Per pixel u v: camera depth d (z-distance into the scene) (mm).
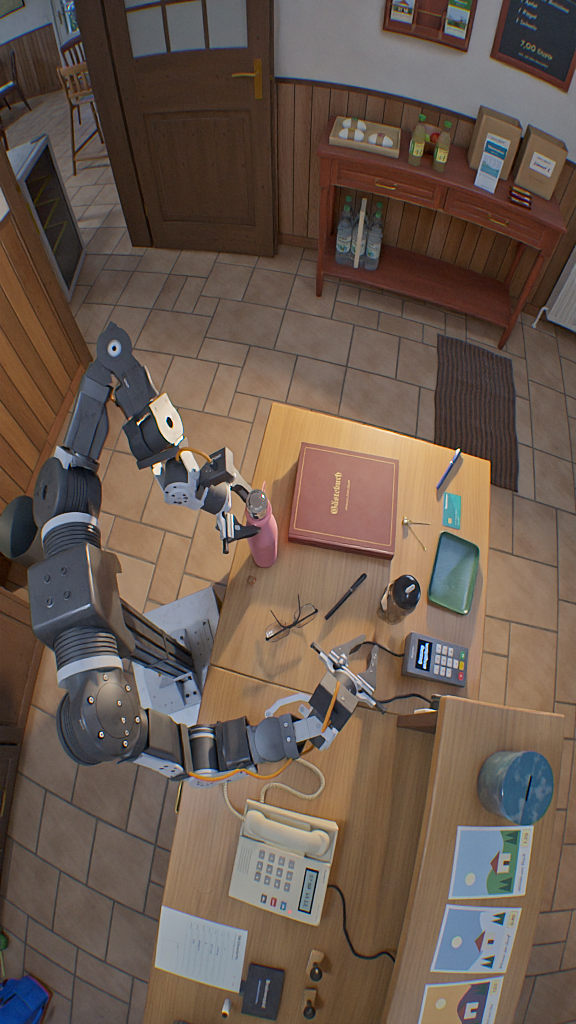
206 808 844
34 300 1583
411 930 510
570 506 1986
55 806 1432
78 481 606
